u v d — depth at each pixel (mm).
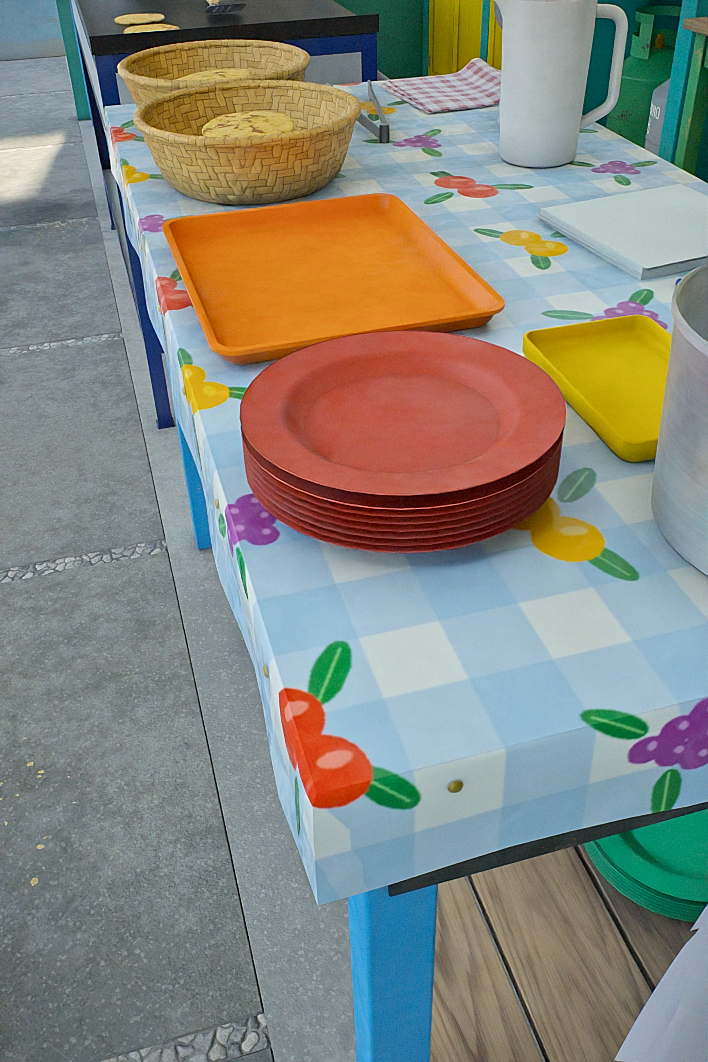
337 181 1221
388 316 897
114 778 1549
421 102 1492
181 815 1490
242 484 687
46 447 2349
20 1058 1207
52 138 4510
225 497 675
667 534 611
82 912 1364
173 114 1252
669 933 1002
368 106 1510
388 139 1348
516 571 604
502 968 977
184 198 1182
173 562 1984
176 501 2156
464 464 597
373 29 2003
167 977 1286
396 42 4951
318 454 617
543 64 1163
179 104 1258
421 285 951
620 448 692
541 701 517
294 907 1362
